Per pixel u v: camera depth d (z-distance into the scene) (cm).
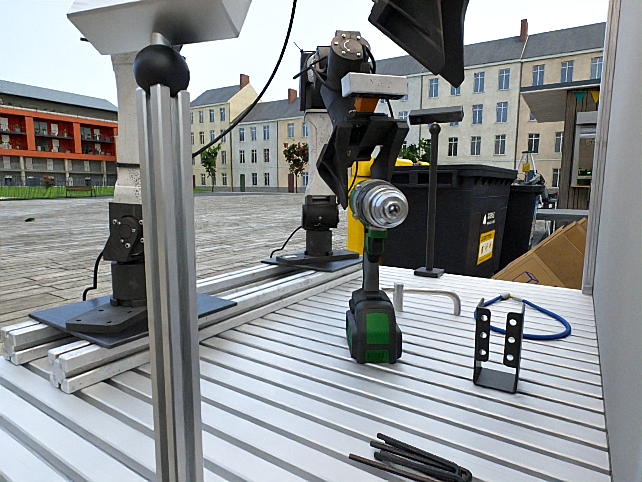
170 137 20.6
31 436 35.2
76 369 43.2
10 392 42.5
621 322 33.6
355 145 59.6
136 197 51.1
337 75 57.6
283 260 90.1
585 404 40.8
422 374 47.1
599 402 41.2
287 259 89.3
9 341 49.0
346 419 38.0
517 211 359.4
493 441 34.8
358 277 98.1
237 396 42.0
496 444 34.4
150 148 21.1
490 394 42.7
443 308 72.7
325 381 45.6
